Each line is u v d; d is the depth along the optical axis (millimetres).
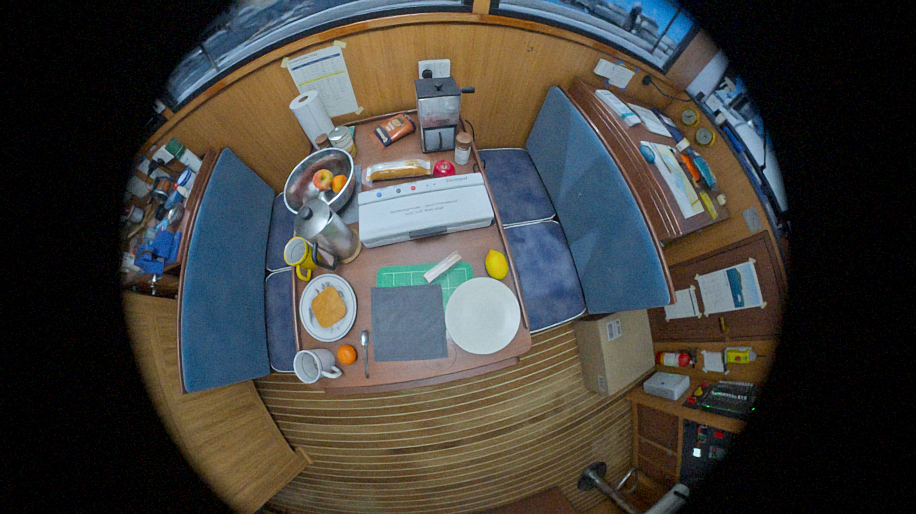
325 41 373
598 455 926
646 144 557
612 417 1026
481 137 1005
